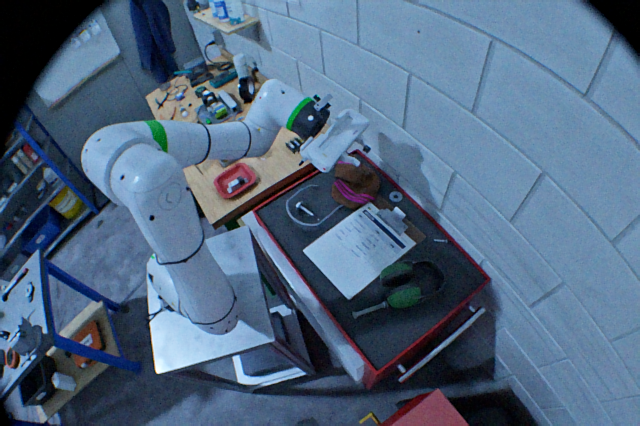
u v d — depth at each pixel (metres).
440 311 0.922
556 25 0.305
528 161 0.568
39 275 1.143
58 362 1.609
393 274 0.887
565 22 0.287
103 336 1.688
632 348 0.524
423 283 0.959
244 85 1.351
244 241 1.049
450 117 0.681
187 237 0.484
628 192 0.385
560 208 0.560
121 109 2.156
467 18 0.435
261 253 1.197
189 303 0.616
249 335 0.923
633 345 0.518
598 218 0.480
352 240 1.022
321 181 1.127
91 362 1.616
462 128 0.673
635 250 0.425
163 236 0.447
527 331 0.917
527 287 0.809
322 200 1.093
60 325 1.953
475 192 0.783
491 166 0.673
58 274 1.374
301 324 1.913
